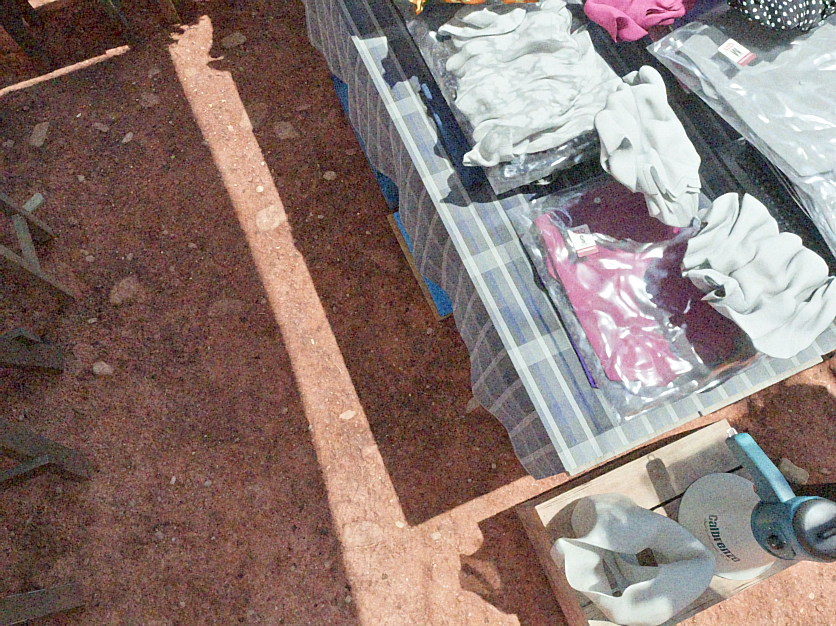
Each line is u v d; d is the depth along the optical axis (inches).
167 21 79.54
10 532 57.88
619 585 44.70
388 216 68.85
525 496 58.16
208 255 67.69
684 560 40.64
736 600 54.81
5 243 68.84
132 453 60.36
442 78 38.00
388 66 40.16
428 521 57.63
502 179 35.90
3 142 73.47
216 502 58.63
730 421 60.26
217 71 76.83
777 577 55.44
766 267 28.99
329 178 70.80
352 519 57.89
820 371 61.96
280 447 60.31
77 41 78.79
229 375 62.89
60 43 78.83
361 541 56.92
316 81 75.78
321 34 50.21
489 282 34.66
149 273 67.21
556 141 33.14
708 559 40.40
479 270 34.93
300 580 56.08
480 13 34.88
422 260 42.62
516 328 33.67
